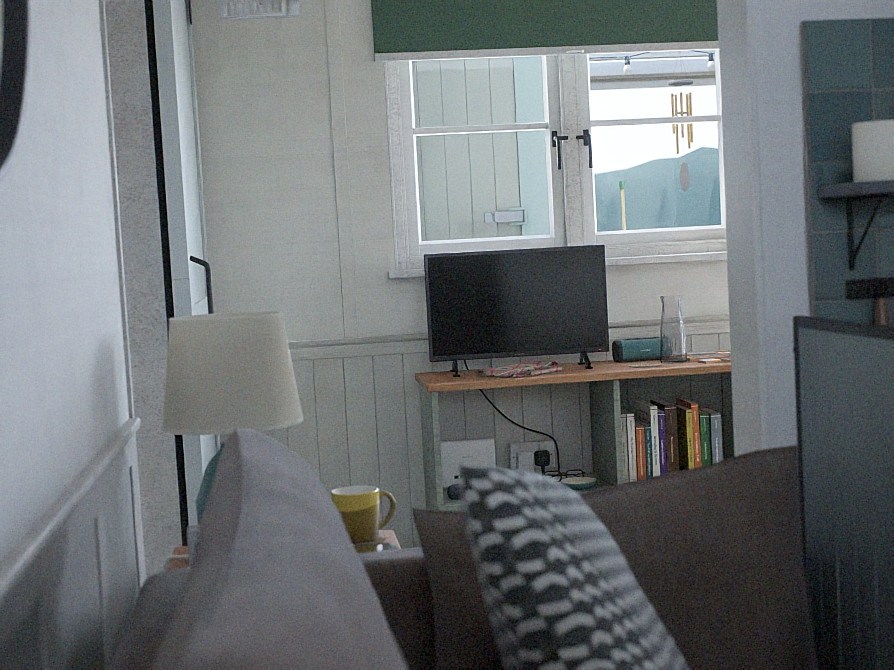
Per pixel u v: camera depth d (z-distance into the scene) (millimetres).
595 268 4037
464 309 4023
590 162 4256
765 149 2042
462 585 1802
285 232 4116
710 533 1840
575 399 4258
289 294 4130
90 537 1857
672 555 1821
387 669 1056
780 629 1824
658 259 4240
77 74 2030
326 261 4138
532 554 1303
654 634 1392
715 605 1812
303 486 1505
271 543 1161
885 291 1992
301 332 4142
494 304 4027
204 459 3302
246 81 4071
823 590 2015
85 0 2174
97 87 2257
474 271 4017
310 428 4157
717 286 4301
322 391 4154
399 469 4202
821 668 2037
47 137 1722
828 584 1995
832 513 1958
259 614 908
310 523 1332
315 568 1097
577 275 4035
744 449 2141
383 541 2358
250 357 2195
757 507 1868
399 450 4198
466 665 1783
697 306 4297
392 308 4173
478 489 1311
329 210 4128
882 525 1798
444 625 1819
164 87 3141
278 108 4088
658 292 4278
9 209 1448
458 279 4016
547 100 4284
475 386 3818
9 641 1277
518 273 4025
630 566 1808
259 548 1144
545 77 4285
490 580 1322
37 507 1499
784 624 1827
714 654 1802
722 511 1857
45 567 1482
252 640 848
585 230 4303
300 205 4116
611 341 4261
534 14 4151
